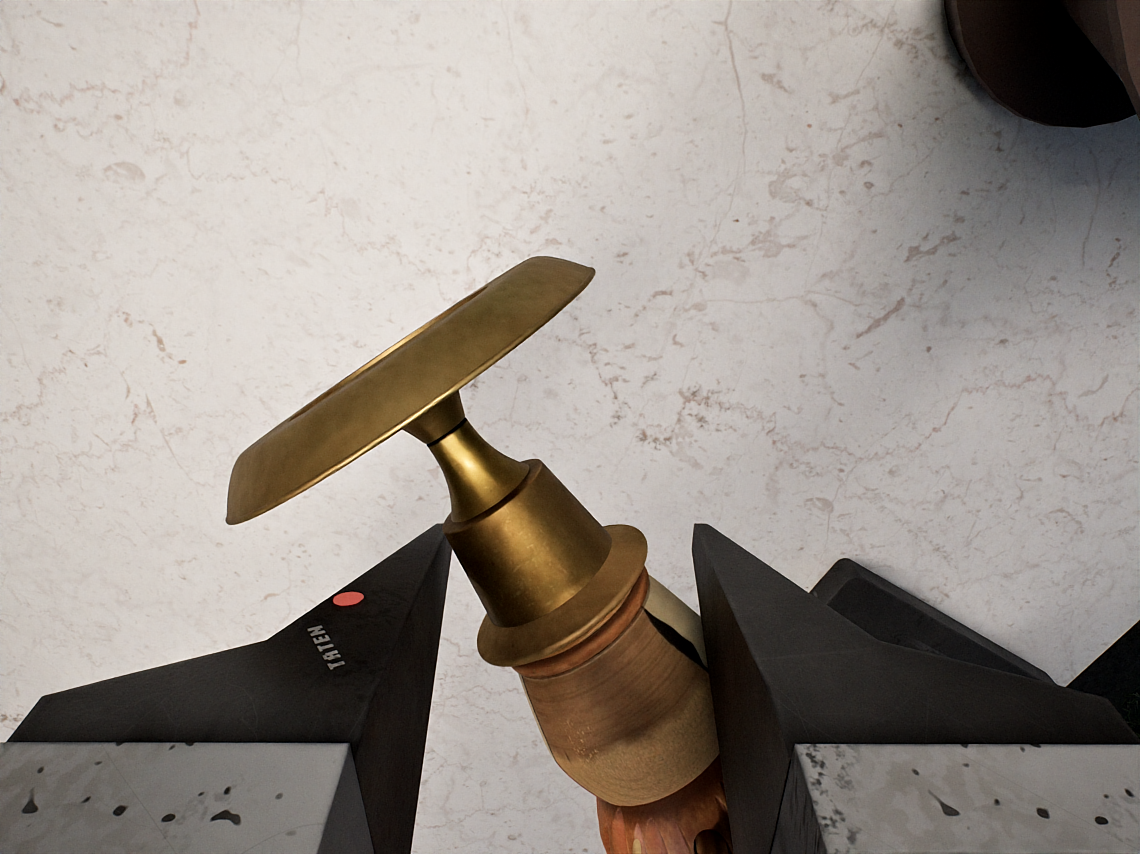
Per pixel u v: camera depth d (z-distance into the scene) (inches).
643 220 11.35
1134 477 13.36
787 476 13.16
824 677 3.42
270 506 3.65
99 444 12.55
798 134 10.92
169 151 10.77
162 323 11.76
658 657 4.76
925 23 10.39
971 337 12.23
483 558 4.65
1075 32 9.40
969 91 10.76
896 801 2.73
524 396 12.42
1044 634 14.71
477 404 12.45
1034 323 12.17
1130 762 2.87
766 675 3.44
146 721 3.17
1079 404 12.76
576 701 4.72
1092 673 59.29
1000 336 12.24
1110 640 14.82
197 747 2.95
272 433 4.23
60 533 13.20
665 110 10.74
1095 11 7.00
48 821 2.68
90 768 2.87
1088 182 11.31
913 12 10.34
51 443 12.52
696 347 12.17
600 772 4.79
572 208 11.25
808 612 4.03
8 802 2.74
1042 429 12.93
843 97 10.74
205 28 10.17
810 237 11.52
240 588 13.76
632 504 13.29
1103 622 14.63
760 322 12.03
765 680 3.40
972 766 2.86
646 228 11.39
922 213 11.42
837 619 3.95
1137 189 11.37
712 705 4.84
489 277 11.62
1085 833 2.62
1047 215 11.49
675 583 13.99
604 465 12.97
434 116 10.69
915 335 12.19
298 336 11.91
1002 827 2.64
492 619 4.93
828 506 13.42
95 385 12.14
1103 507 13.59
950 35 10.45
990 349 12.32
